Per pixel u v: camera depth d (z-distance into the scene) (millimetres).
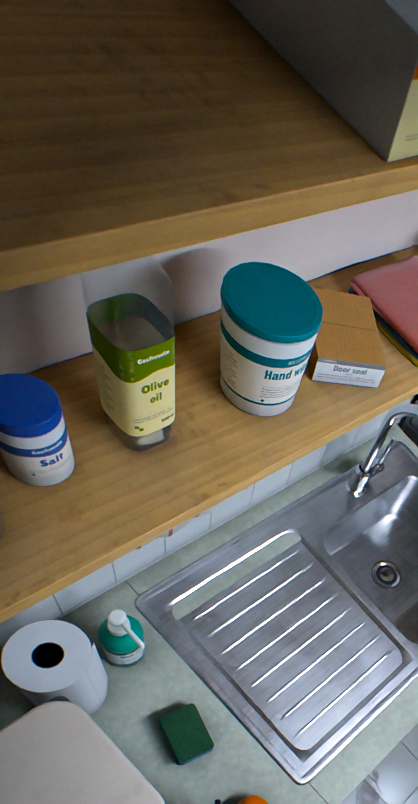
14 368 557
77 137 292
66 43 314
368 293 771
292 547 1259
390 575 1521
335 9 349
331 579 1266
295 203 349
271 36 385
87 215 275
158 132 316
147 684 1036
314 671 1170
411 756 2119
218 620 1134
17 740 669
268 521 1252
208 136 330
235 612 1154
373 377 724
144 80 327
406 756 2112
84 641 823
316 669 1173
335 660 1197
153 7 356
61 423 490
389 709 1197
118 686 1016
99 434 574
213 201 311
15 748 666
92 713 983
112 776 692
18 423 457
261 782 1047
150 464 583
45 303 525
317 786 1082
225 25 378
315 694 1153
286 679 1141
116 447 576
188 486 590
